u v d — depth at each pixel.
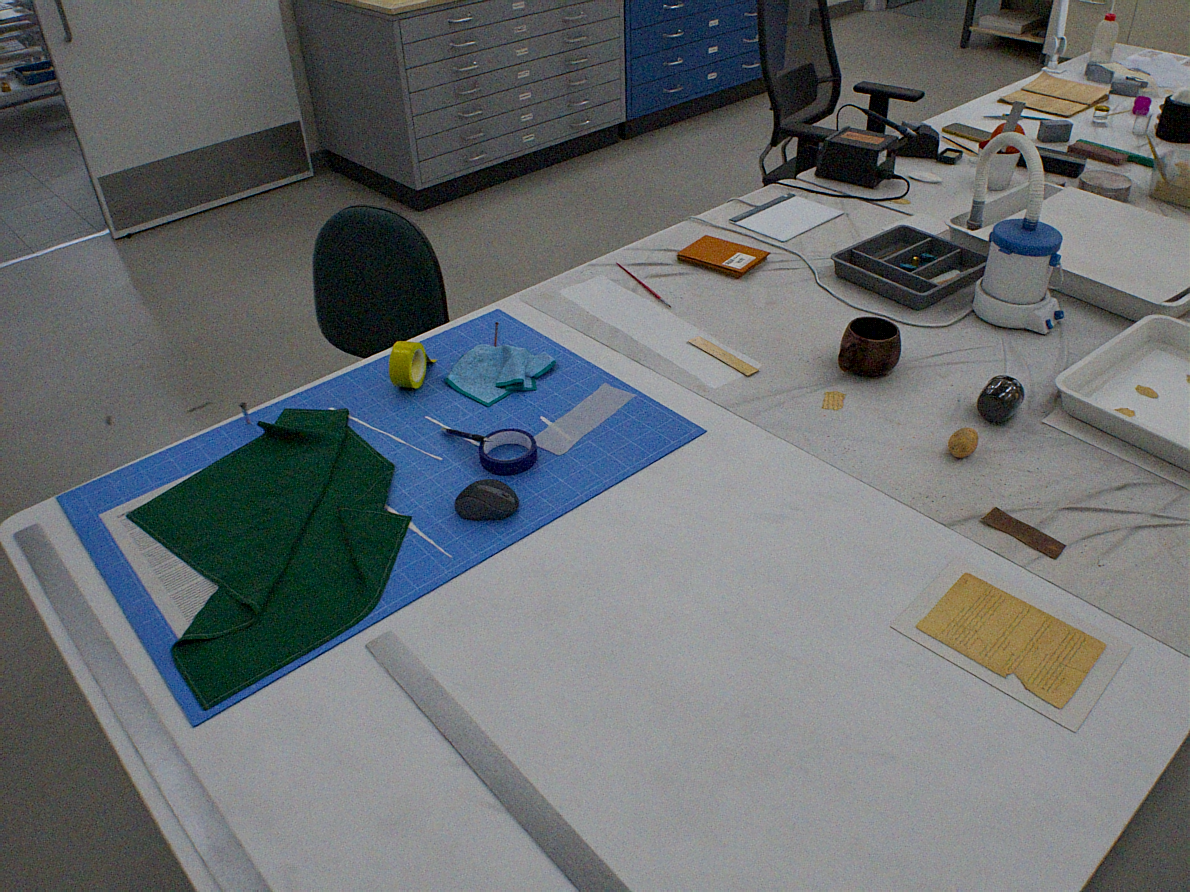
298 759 1.101
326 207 4.429
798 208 2.325
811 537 1.375
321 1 4.146
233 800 1.058
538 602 1.292
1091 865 0.953
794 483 1.476
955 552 1.337
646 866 0.979
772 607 1.268
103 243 4.214
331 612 1.286
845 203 2.352
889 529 1.382
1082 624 1.216
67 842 1.830
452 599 1.303
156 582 1.346
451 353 1.830
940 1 7.510
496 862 0.988
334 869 0.987
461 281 3.743
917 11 7.240
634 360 1.789
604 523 1.418
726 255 2.095
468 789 1.061
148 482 1.537
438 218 4.263
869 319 1.724
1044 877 0.946
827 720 1.117
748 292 1.989
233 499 1.491
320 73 4.446
